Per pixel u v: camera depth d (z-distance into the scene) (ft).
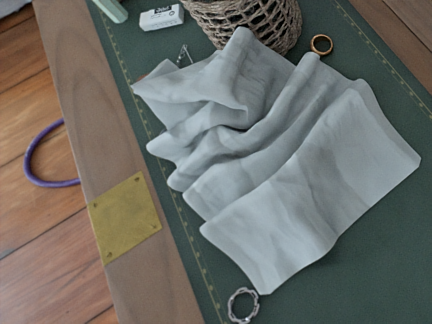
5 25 5.356
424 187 1.143
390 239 1.089
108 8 1.542
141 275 1.132
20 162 4.306
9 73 4.938
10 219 4.003
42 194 4.090
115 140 1.354
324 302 1.037
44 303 3.574
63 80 1.509
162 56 1.499
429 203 1.120
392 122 1.251
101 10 1.659
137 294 1.109
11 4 5.231
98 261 3.690
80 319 3.470
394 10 1.461
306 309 1.035
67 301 3.556
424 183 1.148
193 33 1.533
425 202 1.123
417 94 1.285
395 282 1.037
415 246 1.072
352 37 1.426
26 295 3.628
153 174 1.273
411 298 1.015
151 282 1.119
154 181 1.262
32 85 4.799
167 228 1.186
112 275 1.142
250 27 1.259
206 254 1.134
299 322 1.023
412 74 1.323
